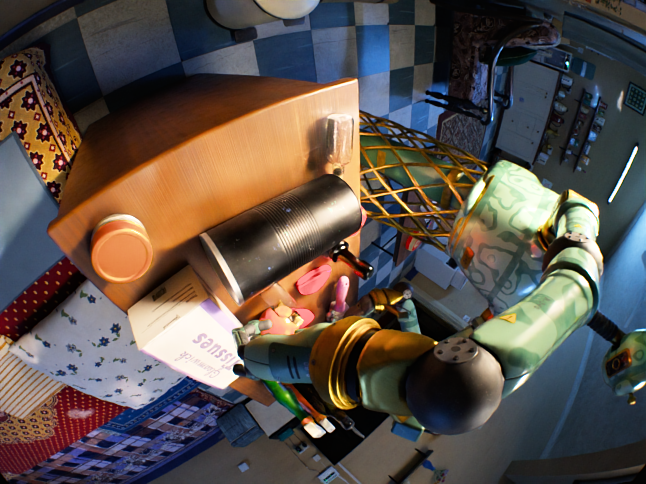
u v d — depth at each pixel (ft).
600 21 2.095
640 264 6.103
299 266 1.094
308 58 3.446
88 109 1.926
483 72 4.962
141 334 0.856
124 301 0.919
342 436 7.304
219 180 0.993
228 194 1.055
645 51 1.330
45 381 1.498
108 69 1.860
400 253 7.029
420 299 11.775
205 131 0.862
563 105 8.911
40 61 0.884
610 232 9.590
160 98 1.842
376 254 8.680
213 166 0.943
